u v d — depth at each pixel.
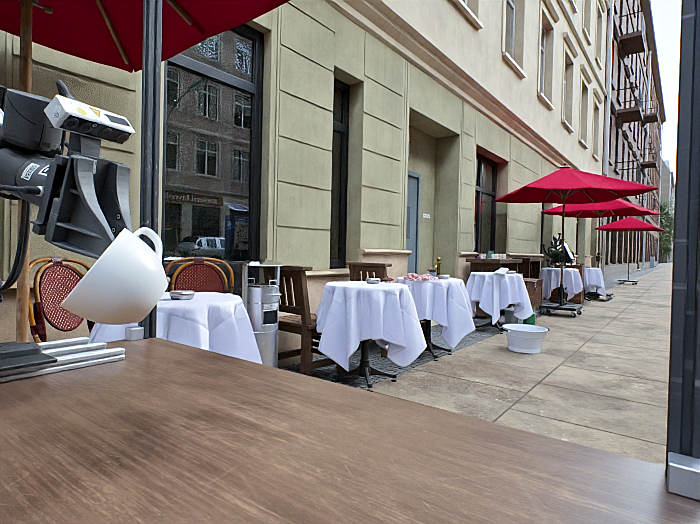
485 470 0.425
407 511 0.354
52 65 2.349
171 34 2.236
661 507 0.369
